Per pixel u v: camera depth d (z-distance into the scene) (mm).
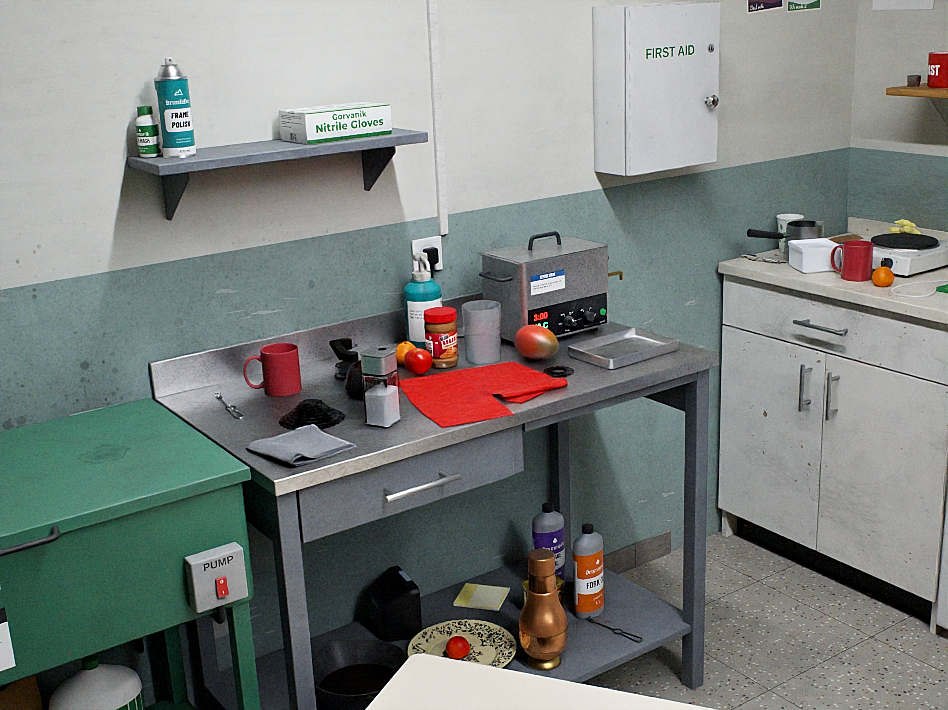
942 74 3263
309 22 2579
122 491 2033
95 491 2038
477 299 2997
